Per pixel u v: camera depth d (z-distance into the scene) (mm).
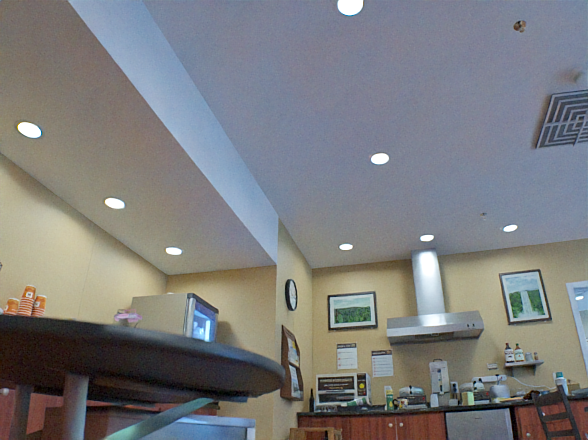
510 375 4077
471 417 3471
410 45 2327
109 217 3089
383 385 4380
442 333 4235
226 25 2224
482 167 3347
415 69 2482
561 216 4043
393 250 4760
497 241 4550
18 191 2486
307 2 2100
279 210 3989
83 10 1616
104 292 3178
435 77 2532
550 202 3808
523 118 2823
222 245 3496
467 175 3451
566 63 2371
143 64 2044
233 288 3852
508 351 4100
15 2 1509
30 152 2383
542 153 3161
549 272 4434
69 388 748
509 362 4049
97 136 2270
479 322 3982
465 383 3830
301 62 2454
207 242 3449
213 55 2406
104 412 800
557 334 4121
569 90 2564
